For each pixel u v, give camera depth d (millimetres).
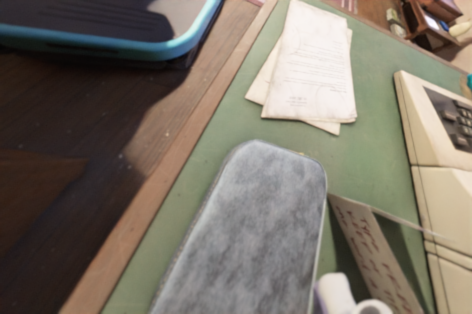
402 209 219
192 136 162
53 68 530
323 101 247
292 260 118
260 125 195
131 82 599
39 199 314
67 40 438
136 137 533
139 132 542
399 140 281
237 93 202
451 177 210
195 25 618
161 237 123
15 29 403
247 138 182
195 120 169
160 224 126
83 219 417
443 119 304
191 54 679
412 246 200
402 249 193
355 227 158
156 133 559
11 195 258
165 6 604
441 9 1481
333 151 218
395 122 299
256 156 141
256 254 112
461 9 1691
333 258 161
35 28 419
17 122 448
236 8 1003
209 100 184
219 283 99
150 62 585
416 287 180
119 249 113
